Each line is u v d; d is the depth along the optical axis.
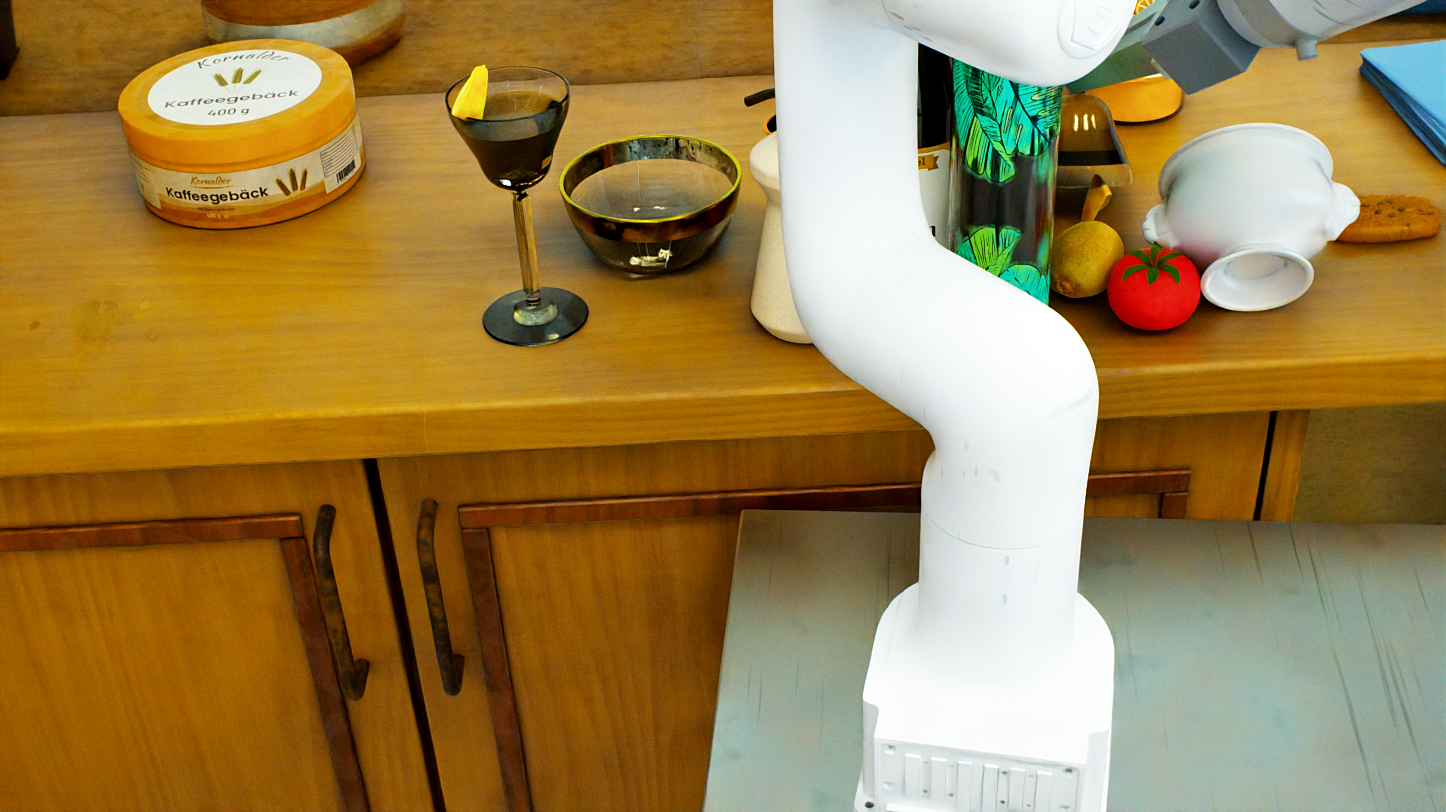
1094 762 0.903
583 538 1.208
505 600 1.239
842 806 0.957
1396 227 1.212
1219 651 1.038
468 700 1.293
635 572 1.226
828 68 0.819
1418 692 1.004
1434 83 1.360
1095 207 1.239
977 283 0.845
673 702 1.298
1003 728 0.895
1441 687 1.006
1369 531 1.118
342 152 1.333
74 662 1.264
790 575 1.111
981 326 0.822
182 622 1.244
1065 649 0.917
